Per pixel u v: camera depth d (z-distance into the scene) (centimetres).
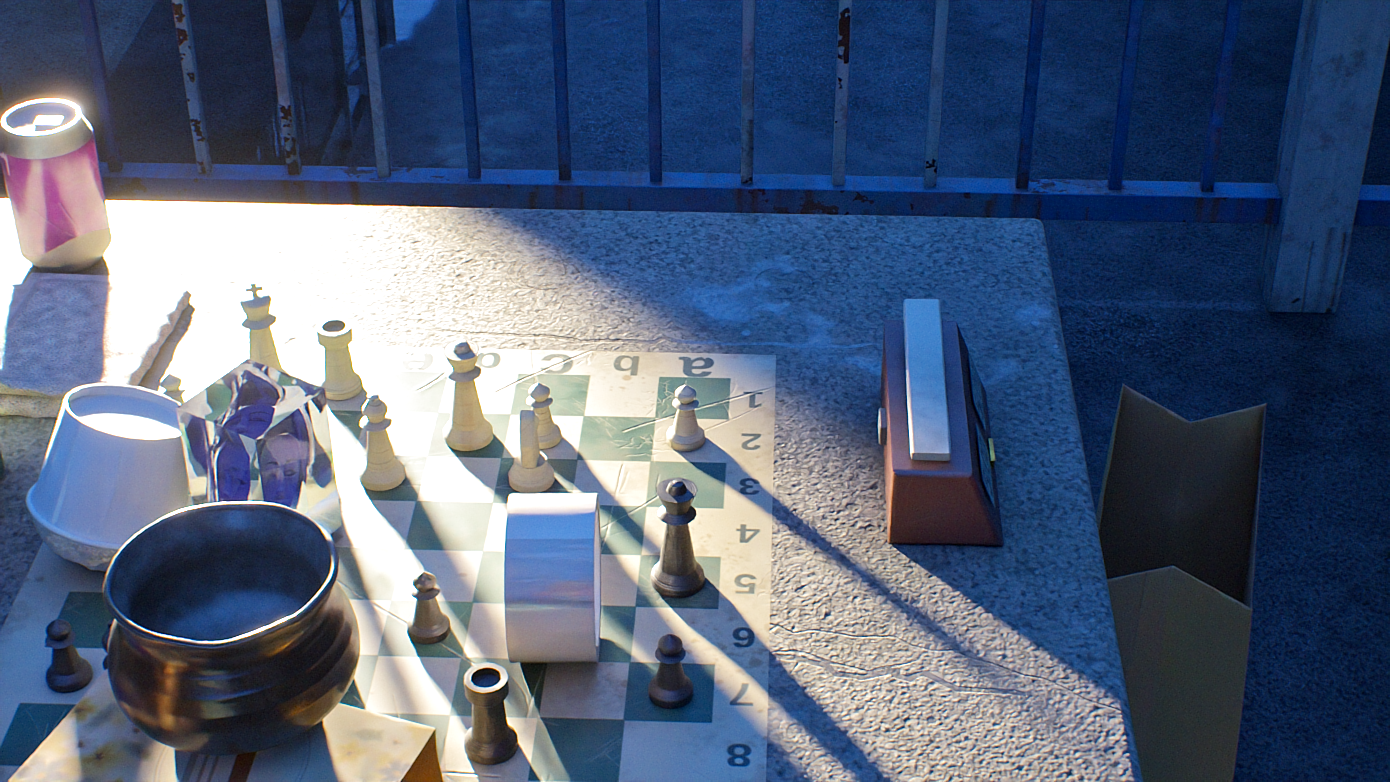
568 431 138.6
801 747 114.6
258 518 105.3
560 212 162.2
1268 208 278.3
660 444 137.4
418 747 103.2
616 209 282.6
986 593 125.1
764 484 133.8
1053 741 114.9
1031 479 134.2
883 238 158.8
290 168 282.6
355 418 139.9
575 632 115.1
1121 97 271.6
